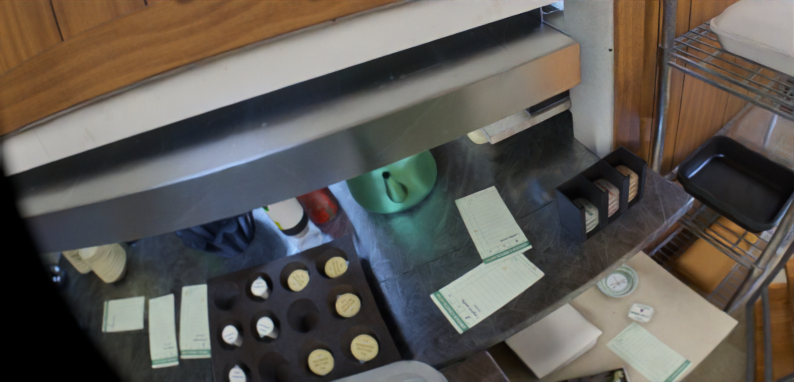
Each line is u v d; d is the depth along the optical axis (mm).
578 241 518
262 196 236
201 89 240
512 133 681
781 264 941
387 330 308
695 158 807
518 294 419
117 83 144
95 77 121
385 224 526
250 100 316
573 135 787
